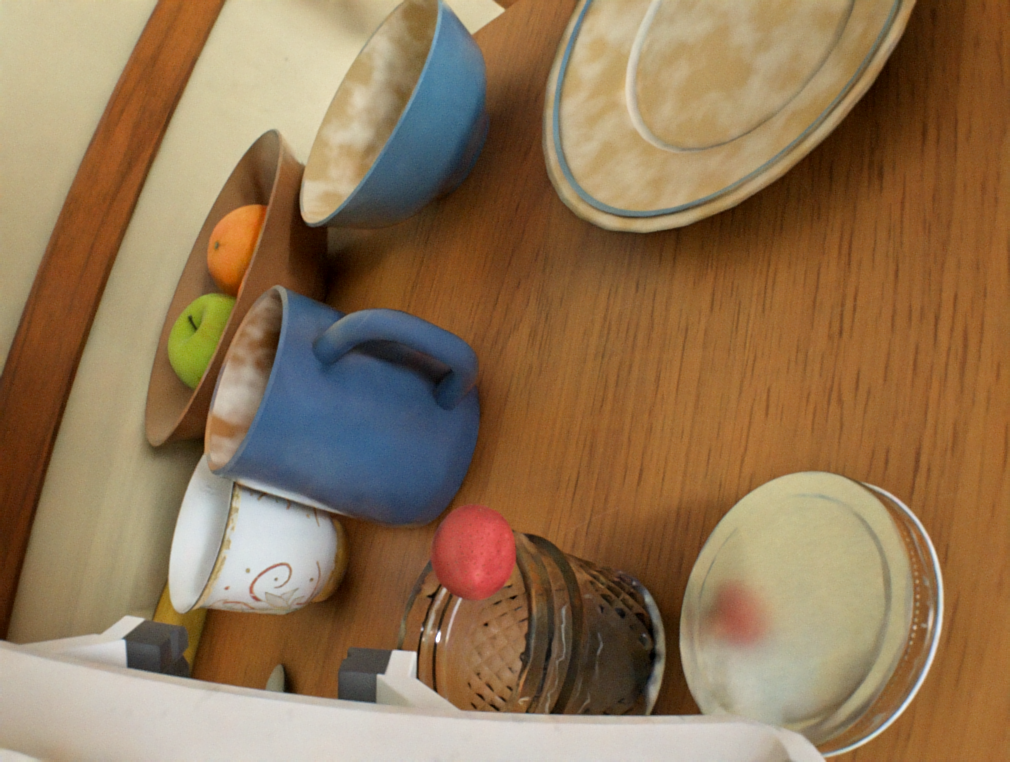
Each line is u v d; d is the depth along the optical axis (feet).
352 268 1.813
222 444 1.170
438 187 1.395
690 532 0.780
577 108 1.136
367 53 1.627
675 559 0.784
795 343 0.749
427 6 1.471
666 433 0.857
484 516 0.668
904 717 0.520
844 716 0.517
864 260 0.706
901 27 0.651
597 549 0.882
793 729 0.548
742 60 0.920
